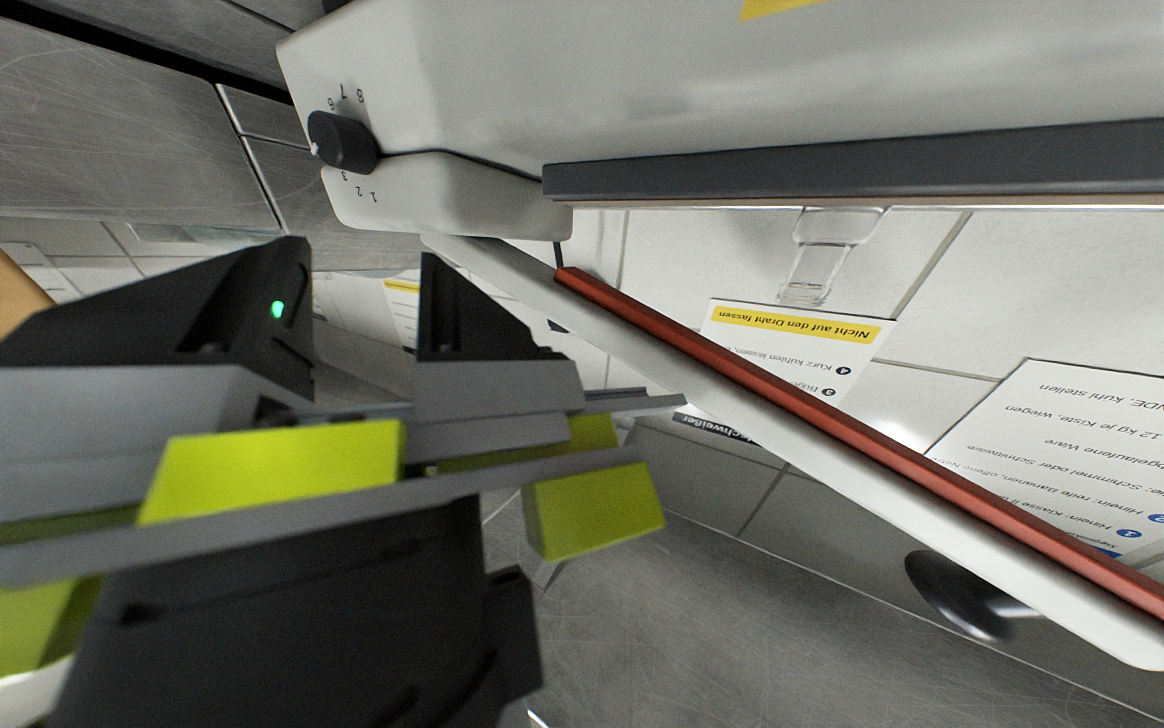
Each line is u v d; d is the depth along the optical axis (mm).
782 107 68
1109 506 232
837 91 62
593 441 88
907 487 120
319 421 72
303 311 87
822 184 90
